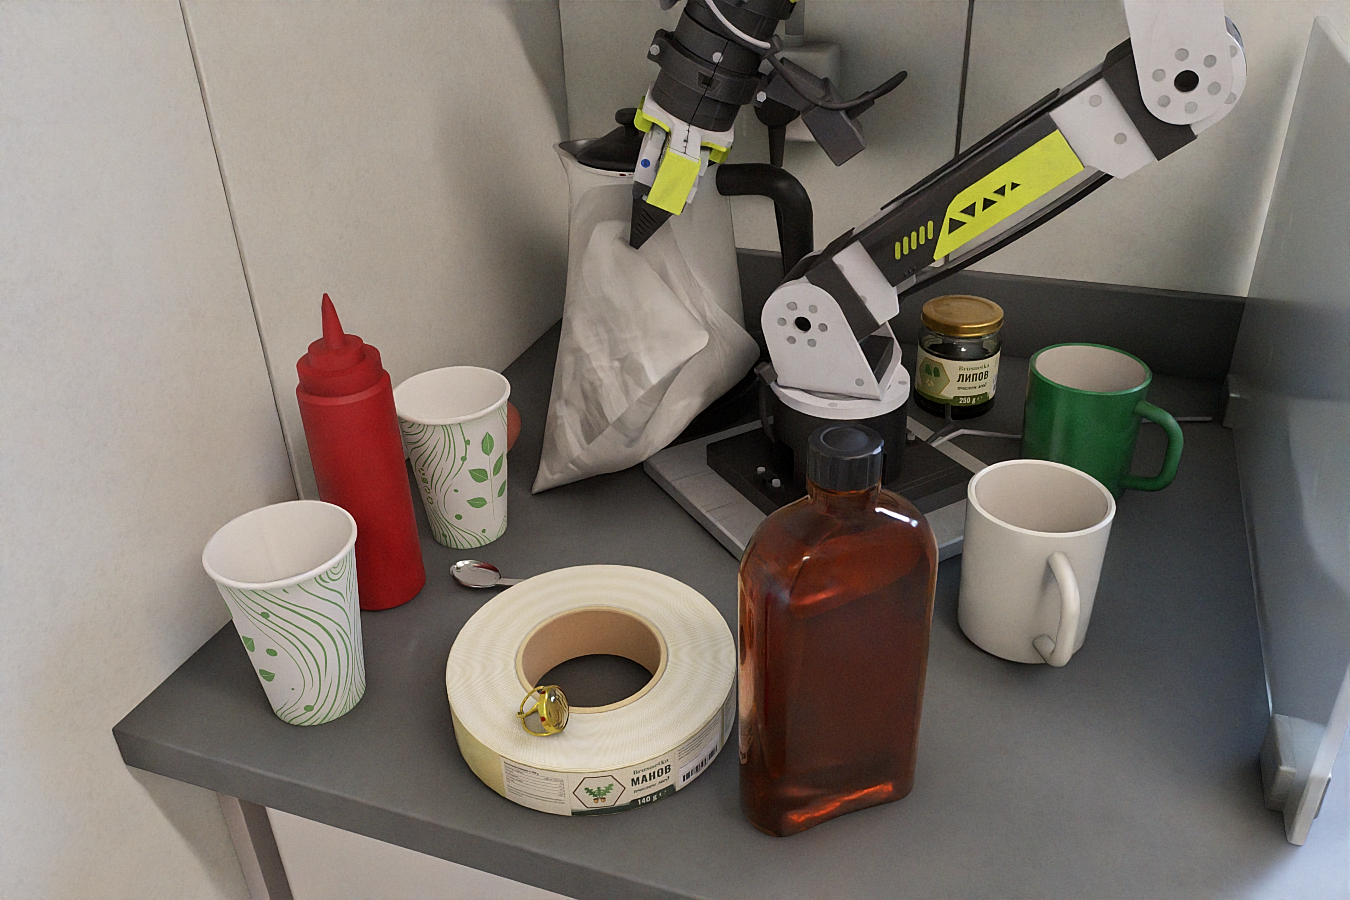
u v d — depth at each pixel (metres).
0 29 0.510
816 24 0.946
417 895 0.693
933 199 0.659
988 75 0.919
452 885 0.674
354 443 0.656
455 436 0.721
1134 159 0.611
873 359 0.750
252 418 0.710
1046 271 0.981
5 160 0.522
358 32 0.754
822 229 1.033
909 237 0.675
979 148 0.680
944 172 0.693
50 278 0.554
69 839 0.618
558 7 1.020
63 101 0.546
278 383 0.729
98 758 0.630
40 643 0.581
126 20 0.574
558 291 1.109
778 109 0.906
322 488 0.678
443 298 0.906
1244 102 0.865
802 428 0.754
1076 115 0.611
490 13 0.910
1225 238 0.918
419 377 0.769
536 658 0.640
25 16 0.521
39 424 0.560
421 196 0.854
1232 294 0.937
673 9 0.982
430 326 0.894
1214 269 0.932
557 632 0.648
